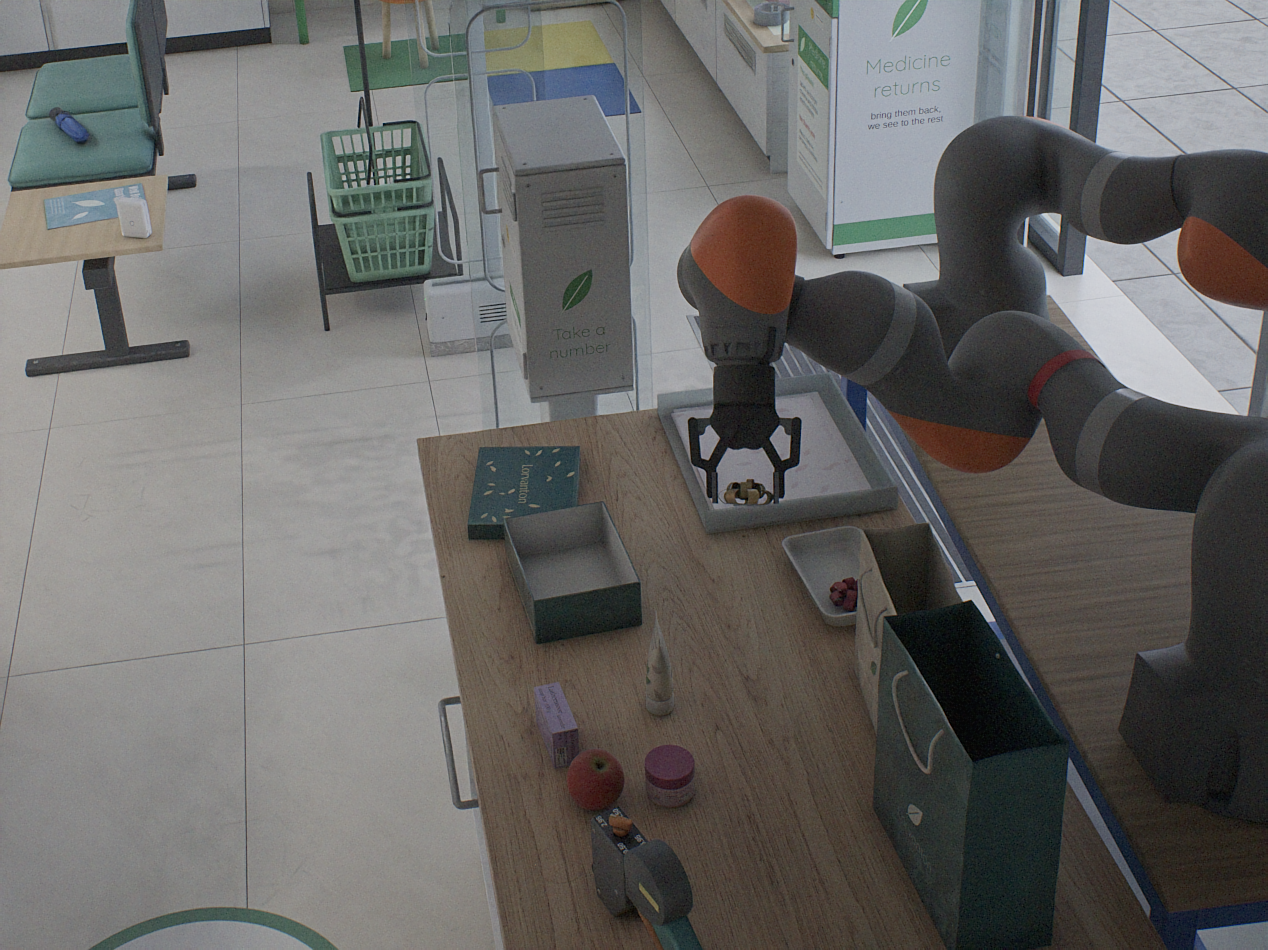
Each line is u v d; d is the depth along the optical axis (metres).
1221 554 1.945
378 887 3.200
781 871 2.039
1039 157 2.756
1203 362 4.593
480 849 3.132
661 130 6.148
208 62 7.039
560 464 2.756
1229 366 4.568
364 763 3.483
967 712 2.068
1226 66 6.340
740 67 5.933
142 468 4.469
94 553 4.161
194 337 5.054
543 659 2.394
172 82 6.868
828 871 2.035
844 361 2.207
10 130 6.538
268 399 4.726
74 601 4.003
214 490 4.361
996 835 1.837
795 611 2.449
